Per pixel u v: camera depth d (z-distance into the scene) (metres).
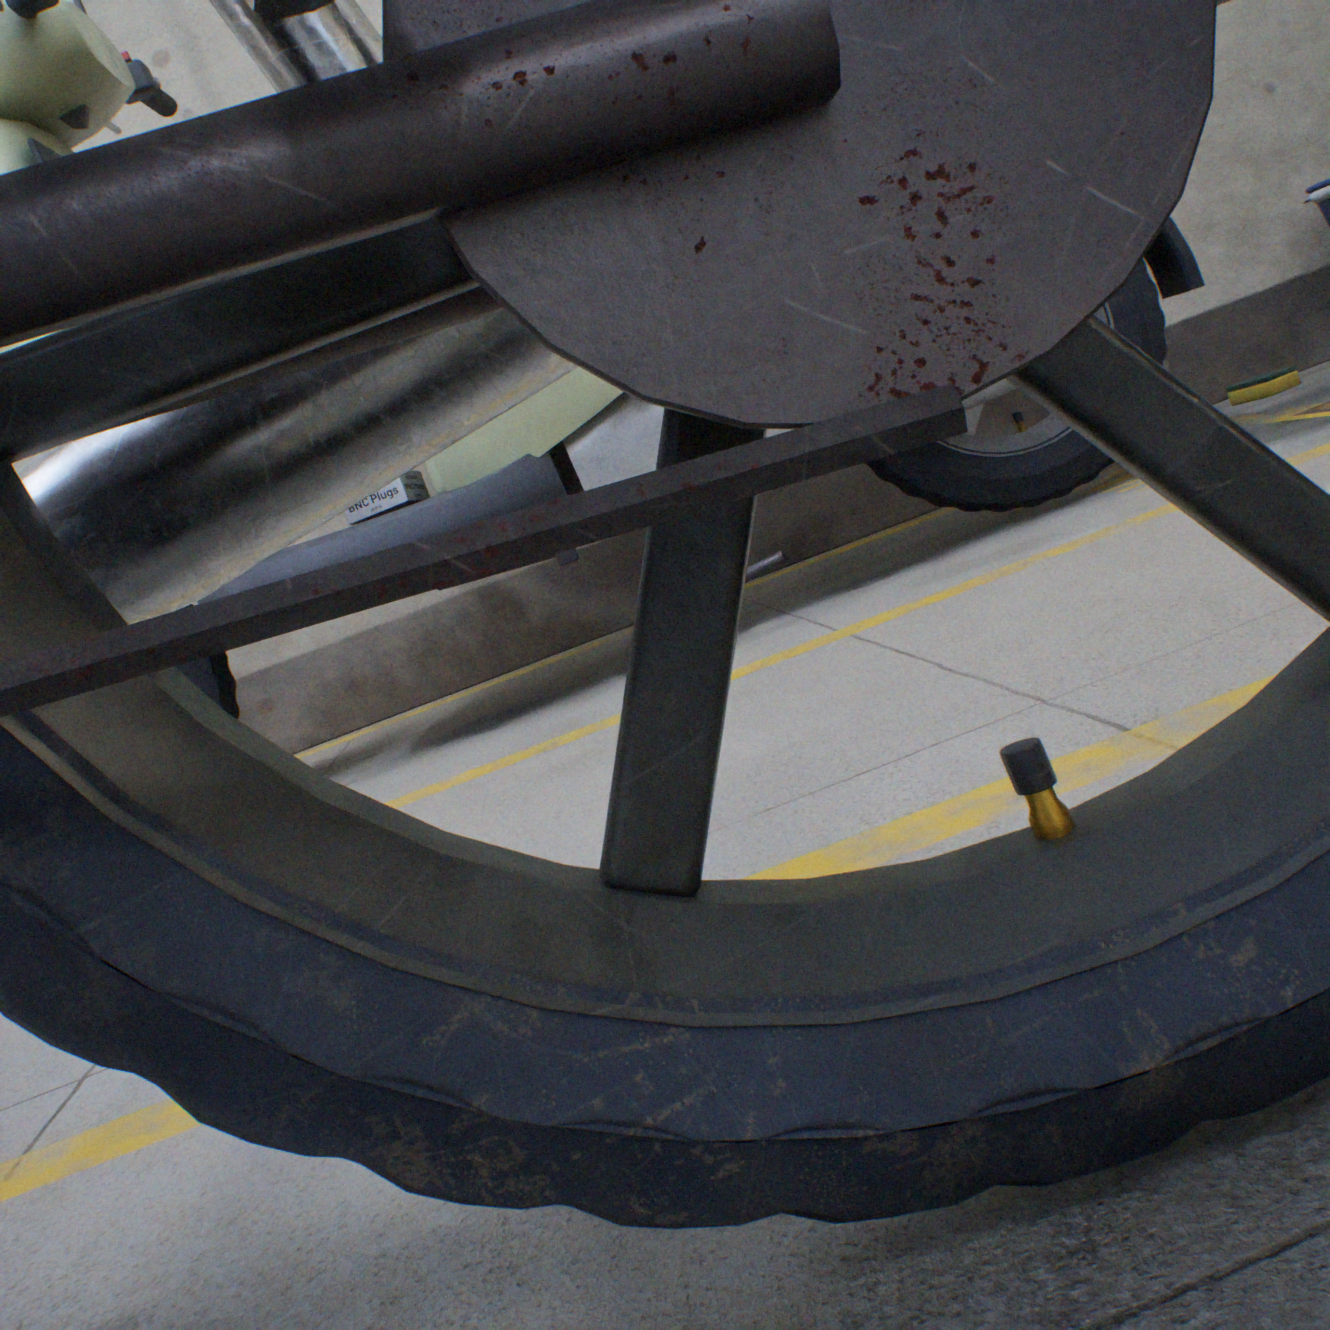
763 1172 0.388
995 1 0.329
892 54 0.329
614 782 0.413
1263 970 0.391
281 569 1.849
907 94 0.329
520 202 0.326
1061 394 0.409
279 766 0.404
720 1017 0.389
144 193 0.299
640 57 0.303
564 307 0.328
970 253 0.333
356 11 0.505
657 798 0.410
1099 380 0.409
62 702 0.379
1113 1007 0.392
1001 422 2.664
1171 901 0.399
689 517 0.404
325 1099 0.377
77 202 0.298
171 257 0.305
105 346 0.390
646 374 0.331
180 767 0.386
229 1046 0.374
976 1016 0.392
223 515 0.539
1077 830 0.421
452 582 0.331
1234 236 2.656
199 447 0.531
